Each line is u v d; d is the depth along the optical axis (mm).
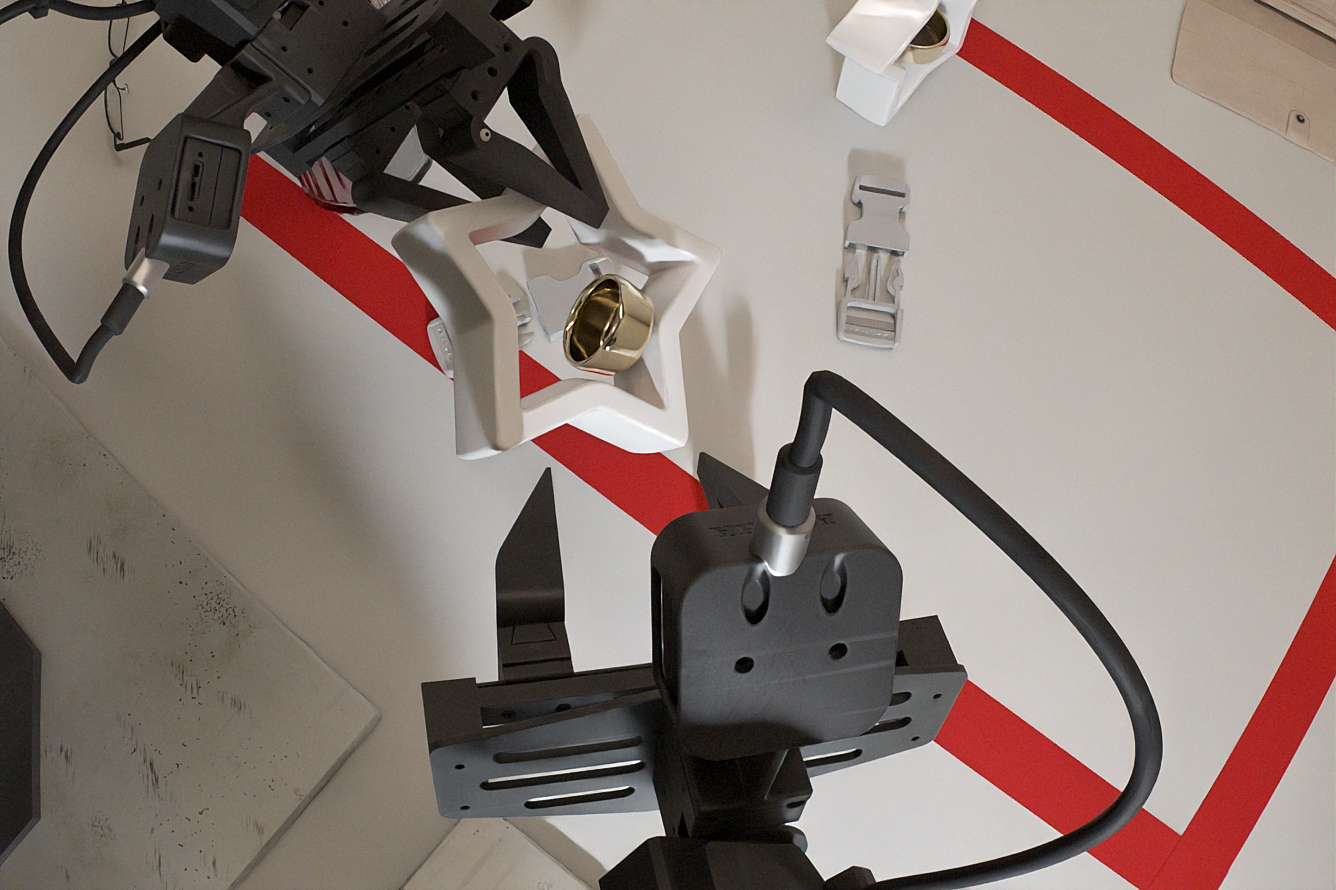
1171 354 593
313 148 432
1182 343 595
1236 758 519
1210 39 667
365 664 534
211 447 569
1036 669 536
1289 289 609
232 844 493
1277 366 592
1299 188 634
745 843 264
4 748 495
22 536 541
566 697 307
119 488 551
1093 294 604
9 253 362
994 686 533
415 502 561
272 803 501
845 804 514
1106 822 206
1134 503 564
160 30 389
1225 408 583
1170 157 637
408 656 536
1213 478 569
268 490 562
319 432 573
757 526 219
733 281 603
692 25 661
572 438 573
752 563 221
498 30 346
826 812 513
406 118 438
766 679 232
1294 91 655
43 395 568
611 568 551
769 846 267
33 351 587
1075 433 577
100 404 577
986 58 658
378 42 369
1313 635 540
